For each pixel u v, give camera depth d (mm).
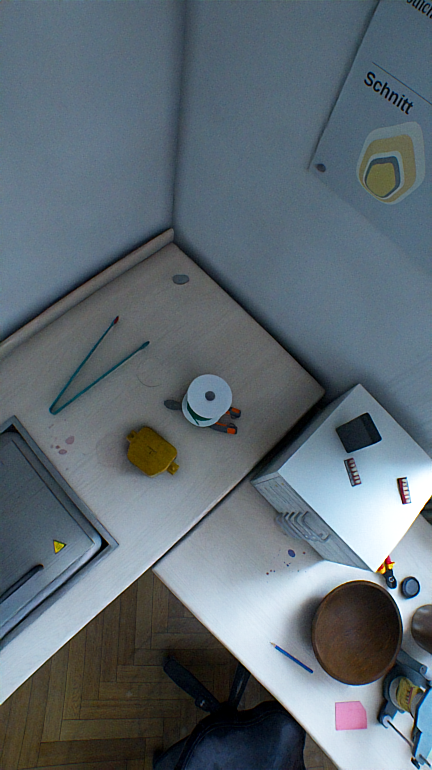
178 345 1019
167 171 909
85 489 861
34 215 714
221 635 872
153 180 900
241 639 874
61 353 967
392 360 793
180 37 616
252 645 872
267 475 843
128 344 1001
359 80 454
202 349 1024
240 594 913
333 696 848
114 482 876
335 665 837
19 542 776
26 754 1299
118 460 895
